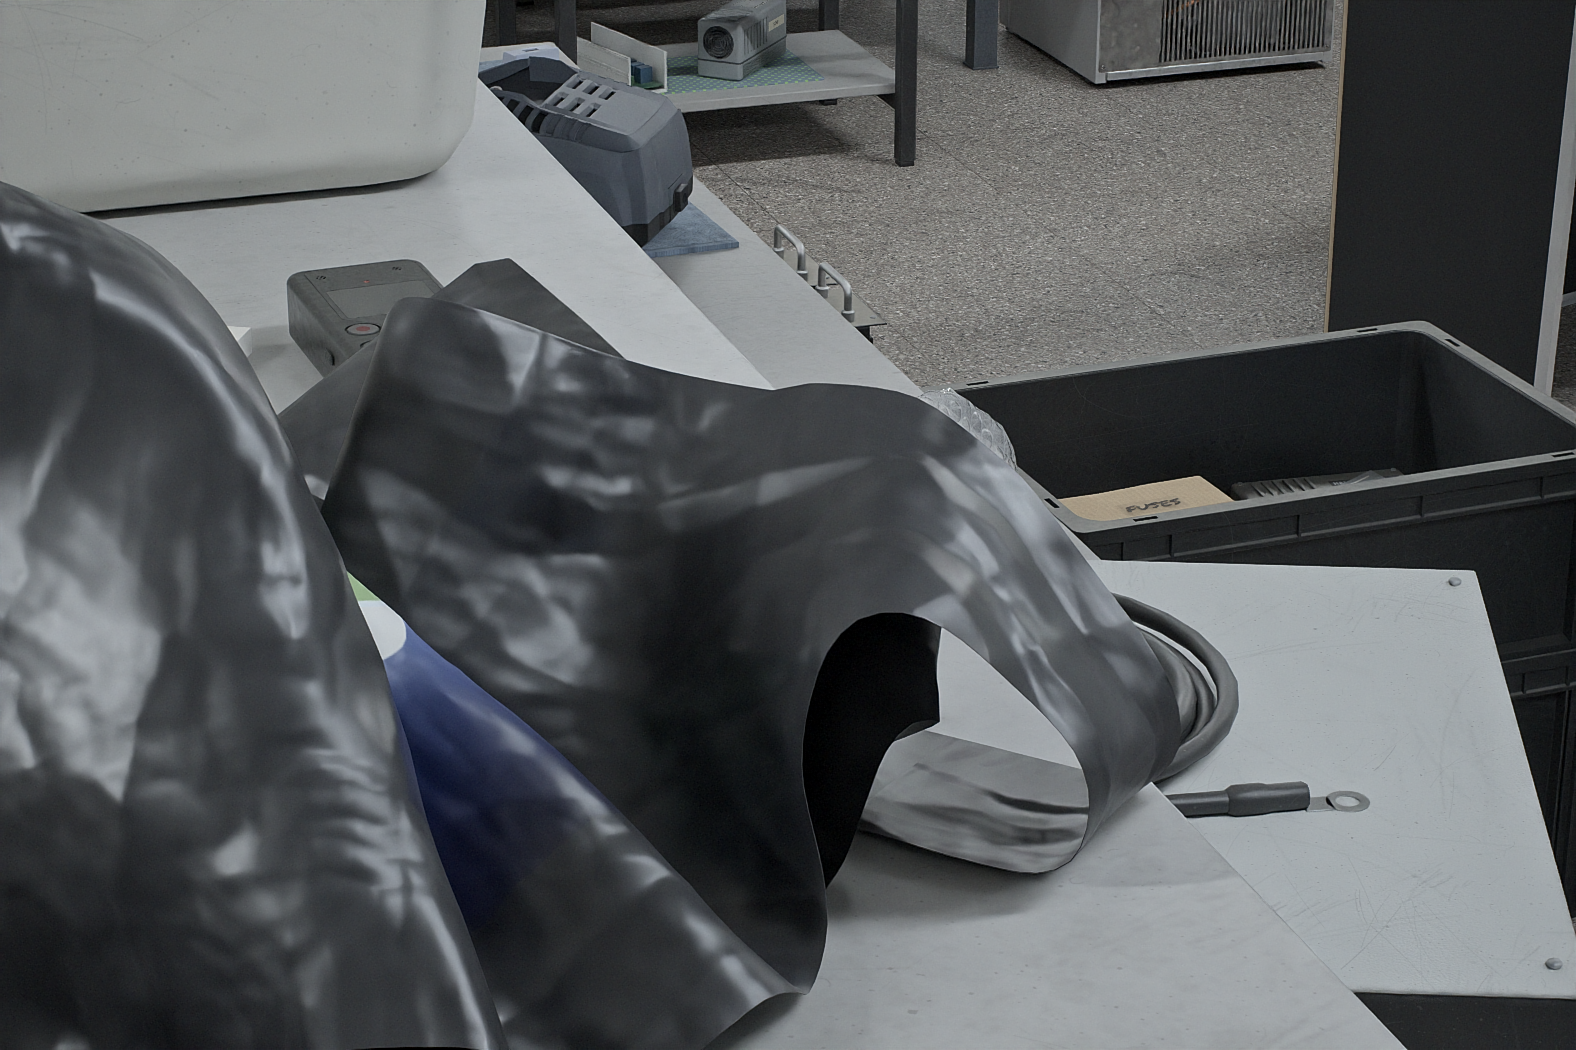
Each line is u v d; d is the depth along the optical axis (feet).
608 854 2.109
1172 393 12.307
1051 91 21.549
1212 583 5.253
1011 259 18.663
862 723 2.316
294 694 1.979
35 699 1.995
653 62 19.844
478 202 3.581
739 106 19.785
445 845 2.131
